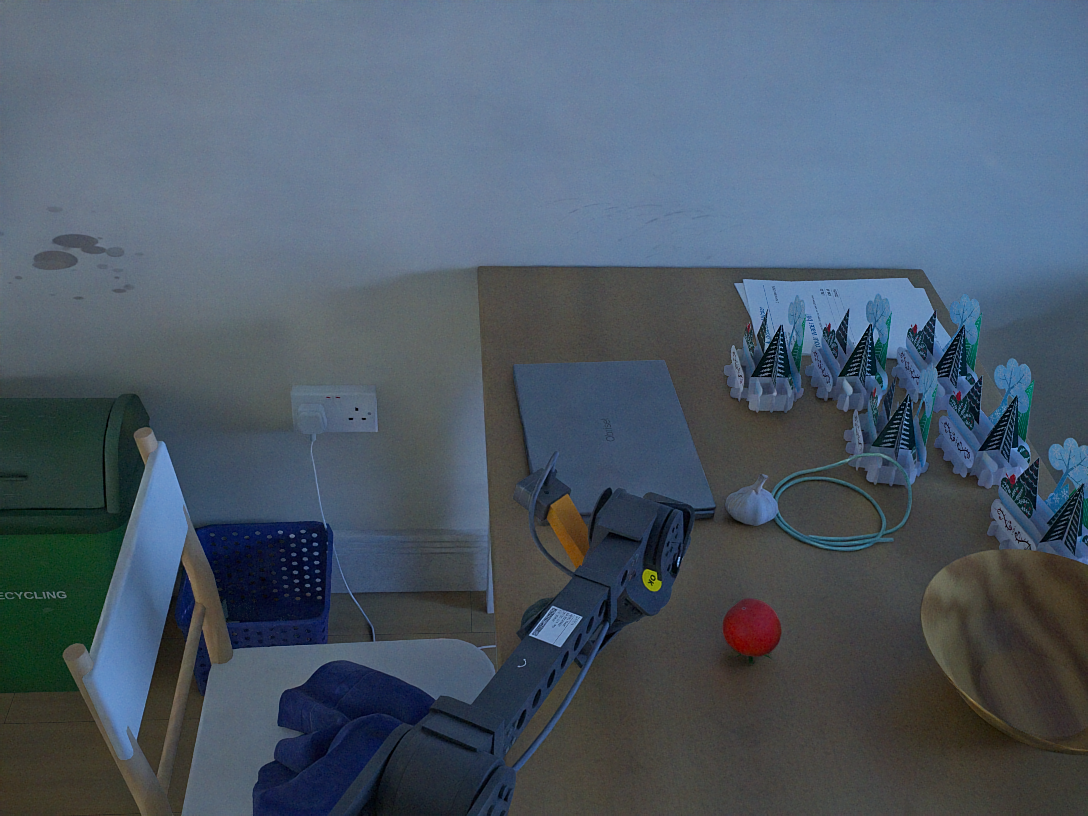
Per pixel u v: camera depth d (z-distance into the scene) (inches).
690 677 51.48
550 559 48.28
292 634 82.22
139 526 52.78
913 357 69.89
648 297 75.97
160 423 84.38
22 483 74.32
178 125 71.51
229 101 70.85
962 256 80.82
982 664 52.52
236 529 88.58
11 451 74.21
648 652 52.48
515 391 67.29
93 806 78.31
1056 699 51.22
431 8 68.43
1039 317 84.27
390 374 83.27
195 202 74.54
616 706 50.04
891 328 74.24
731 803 46.58
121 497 75.13
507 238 77.57
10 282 76.95
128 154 72.37
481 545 92.51
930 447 65.10
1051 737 49.58
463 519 91.74
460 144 73.48
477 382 84.19
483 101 71.95
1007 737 49.78
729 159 75.35
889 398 64.16
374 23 68.71
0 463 74.09
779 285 77.71
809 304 76.02
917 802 47.04
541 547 48.30
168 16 67.67
